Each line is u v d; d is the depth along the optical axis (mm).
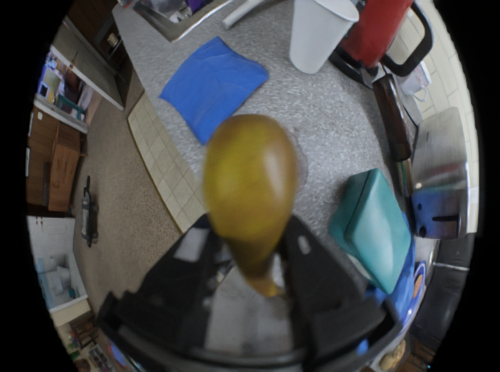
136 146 1120
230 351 208
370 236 121
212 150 66
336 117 195
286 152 65
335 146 191
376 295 140
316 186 186
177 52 205
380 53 133
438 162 90
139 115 1152
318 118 194
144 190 1089
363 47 142
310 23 117
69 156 714
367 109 198
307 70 193
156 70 202
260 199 60
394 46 187
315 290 54
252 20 211
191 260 68
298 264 68
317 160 189
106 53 766
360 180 153
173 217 1073
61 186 631
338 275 59
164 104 195
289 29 210
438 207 89
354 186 162
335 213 176
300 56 175
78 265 952
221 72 197
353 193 157
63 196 702
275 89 197
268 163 60
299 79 199
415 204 157
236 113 193
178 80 196
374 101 200
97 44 614
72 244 952
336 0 107
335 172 187
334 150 190
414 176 160
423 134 157
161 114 194
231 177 59
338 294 50
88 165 1108
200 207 1082
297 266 67
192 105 192
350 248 134
